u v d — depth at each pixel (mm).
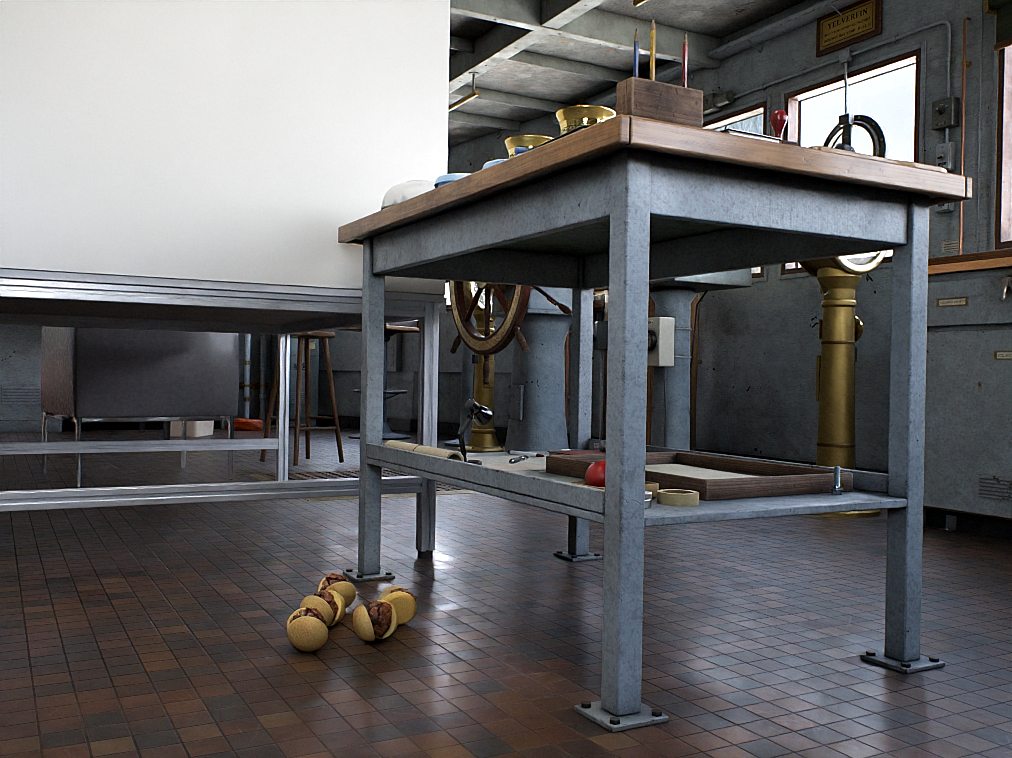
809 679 1583
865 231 1611
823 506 1561
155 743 1263
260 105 2324
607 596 1392
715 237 2119
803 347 4653
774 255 1959
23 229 2088
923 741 1318
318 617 1700
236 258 2303
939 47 4003
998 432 3011
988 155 3792
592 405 6278
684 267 2213
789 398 4730
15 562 2420
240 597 2087
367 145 2453
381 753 1243
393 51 2482
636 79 1354
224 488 2313
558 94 6289
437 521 3216
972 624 1963
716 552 2730
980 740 1325
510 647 1739
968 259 3111
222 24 2279
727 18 4914
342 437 7324
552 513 3451
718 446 5187
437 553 2641
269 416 5094
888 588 1689
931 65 4036
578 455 2044
